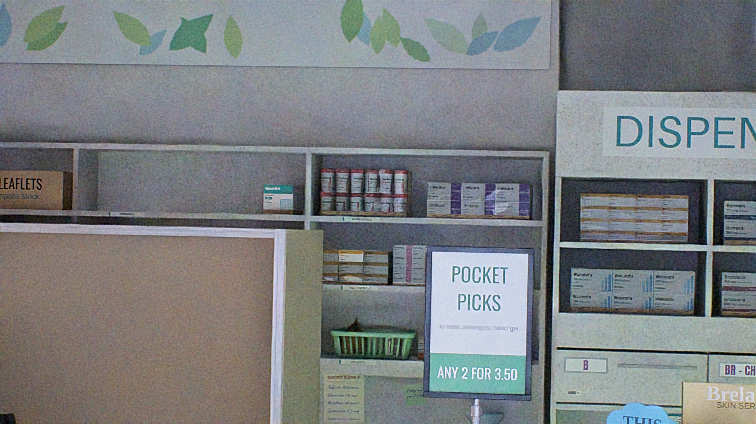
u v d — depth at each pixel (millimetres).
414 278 6067
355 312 6320
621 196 5623
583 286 5634
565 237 6010
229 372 5656
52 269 5727
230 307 5659
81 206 6231
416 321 6294
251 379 5648
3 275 5745
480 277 3401
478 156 6072
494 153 6012
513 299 3393
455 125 6304
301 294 5205
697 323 5541
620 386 5564
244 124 6393
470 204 6041
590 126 5598
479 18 6294
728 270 5945
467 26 6298
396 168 6310
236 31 6395
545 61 6265
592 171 5586
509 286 3394
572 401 5581
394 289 6045
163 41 6426
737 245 5579
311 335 5421
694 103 5561
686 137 5562
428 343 3405
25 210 6200
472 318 3401
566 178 5803
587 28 6732
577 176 5591
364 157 6324
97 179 6429
